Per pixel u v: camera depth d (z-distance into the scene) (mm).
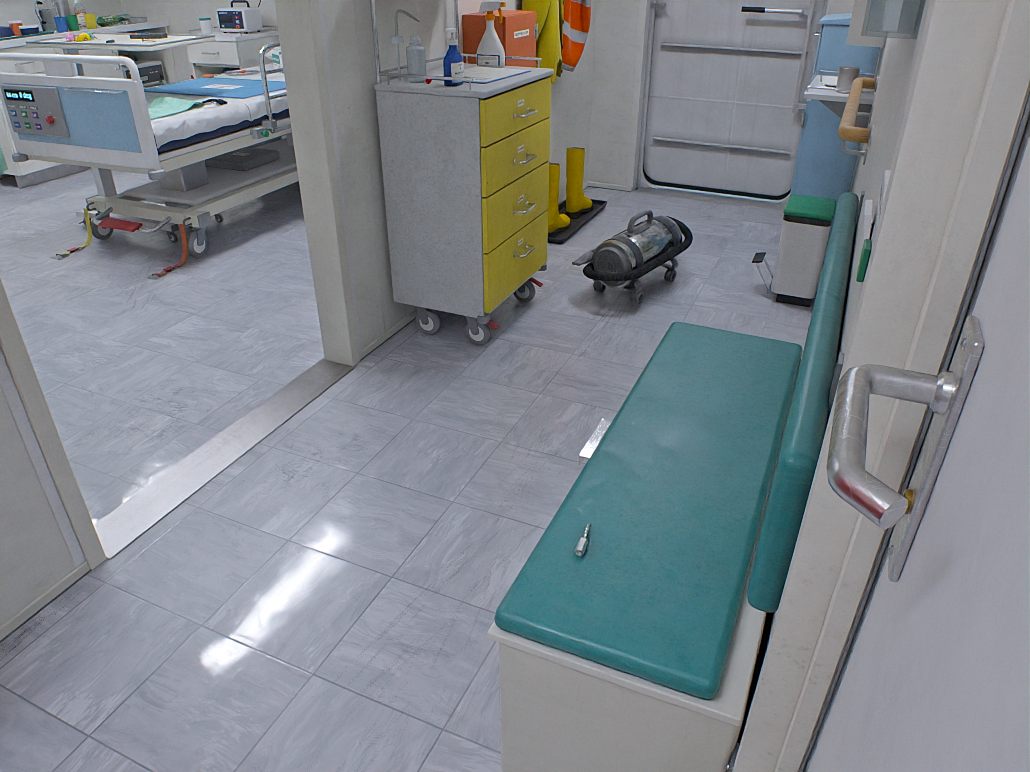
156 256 3534
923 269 477
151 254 3558
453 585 1715
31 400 1509
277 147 4464
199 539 1841
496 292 2609
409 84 2323
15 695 1440
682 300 3090
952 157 440
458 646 1564
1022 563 268
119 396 2427
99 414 2333
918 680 378
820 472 579
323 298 2501
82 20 4956
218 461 2115
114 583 1708
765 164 4200
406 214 2527
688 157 4359
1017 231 385
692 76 4134
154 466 2099
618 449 1364
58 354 2680
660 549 1138
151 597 1673
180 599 1669
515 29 2806
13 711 1408
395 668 1515
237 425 2275
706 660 959
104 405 2379
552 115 3802
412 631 1598
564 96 3898
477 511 1940
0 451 1480
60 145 3204
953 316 470
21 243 3715
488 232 2444
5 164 3460
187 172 3644
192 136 3206
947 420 432
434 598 1680
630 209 4153
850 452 376
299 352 2691
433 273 2598
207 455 2140
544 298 3103
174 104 3304
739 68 4015
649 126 4366
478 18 2753
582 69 4055
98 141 3092
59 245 3682
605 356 2668
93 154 3144
